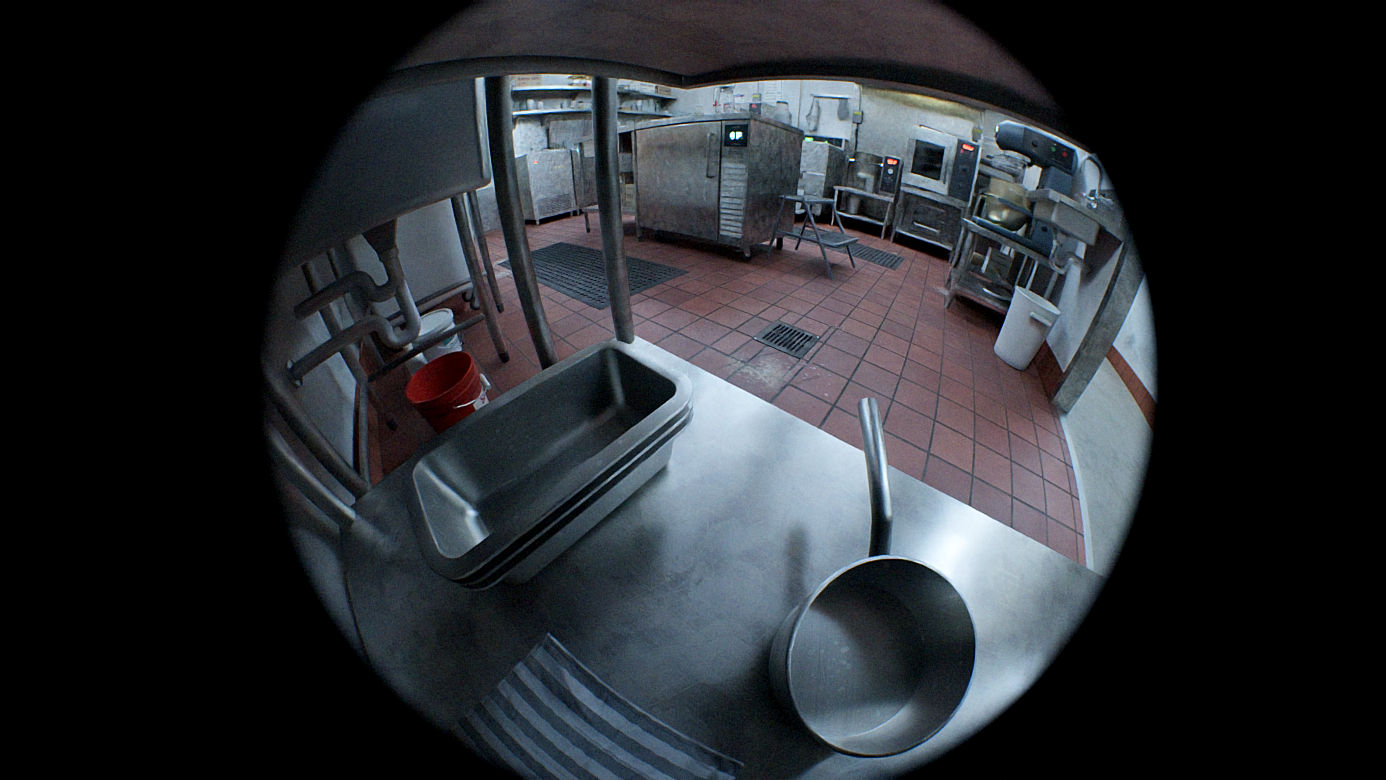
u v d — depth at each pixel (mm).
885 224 2884
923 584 221
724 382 556
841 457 427
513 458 335
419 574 236
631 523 343
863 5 81
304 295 380
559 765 111
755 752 142
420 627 185
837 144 2960
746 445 445
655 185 1832
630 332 633
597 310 1313
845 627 239
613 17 118
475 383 677
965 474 655
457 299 1498
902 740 100
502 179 360
